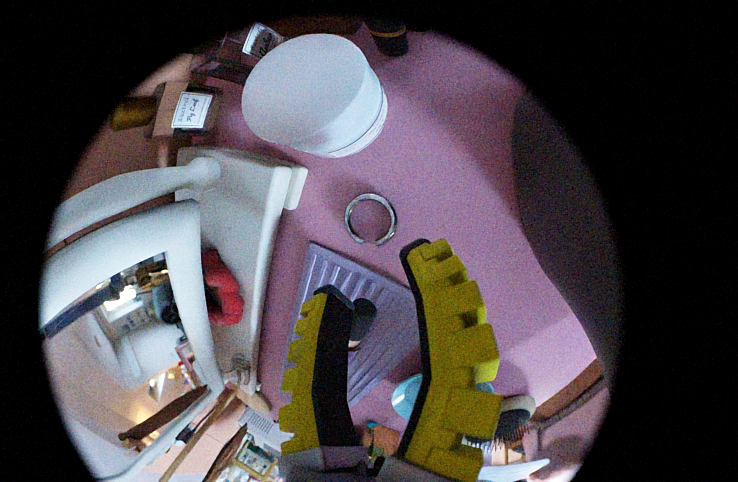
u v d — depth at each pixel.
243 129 0.107
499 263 0.098
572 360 0.090
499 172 0.069
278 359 0.263
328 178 0.114
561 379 0.103
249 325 0.192
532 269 0.087
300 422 0.058
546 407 0.847
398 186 0.101
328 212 0.127
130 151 0.077
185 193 0.129
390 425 0.254
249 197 0.111
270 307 0.207
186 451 0.255
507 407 0.136
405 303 0.139
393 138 0.085
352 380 0.217
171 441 0.199
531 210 0.059
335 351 0.081
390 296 0.141
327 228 0.134
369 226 0.122
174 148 0.123
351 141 0.076
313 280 0.161
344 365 0.082
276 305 0.201
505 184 0.071
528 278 0.091
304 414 0.059
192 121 0.082
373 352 0.178
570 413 0.615
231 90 0.085
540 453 0.687
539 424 0.892
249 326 0.193
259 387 0.344
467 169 0.078
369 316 0.115
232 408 0.747
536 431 0.877
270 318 0.218
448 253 0.056
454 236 0.103
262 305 0.185
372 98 0.056
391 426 0.255
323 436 0.052
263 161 0.097
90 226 0.076
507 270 0.097
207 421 0.323
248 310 0.178
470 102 0.051
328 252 0.142
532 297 0.095
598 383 0.437
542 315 0.095
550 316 0.092
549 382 0.113
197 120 0.084
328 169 0.110
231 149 0.113
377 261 0.134
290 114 0.055
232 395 0.390
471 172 0.078
